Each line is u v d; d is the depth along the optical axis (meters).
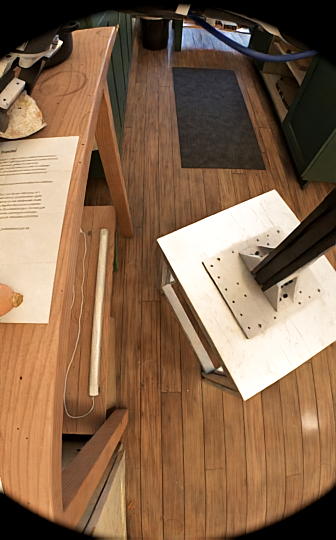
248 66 1.741
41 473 0.168
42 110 0.308
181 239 0.633
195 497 0.799
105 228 0.946
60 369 0.208
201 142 1.385
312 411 0.913
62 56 0.339
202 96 1.547
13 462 0.169
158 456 0.850
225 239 0.637
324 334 0.557
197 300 0.578
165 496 0.799
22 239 0.237
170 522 0.762
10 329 0.207
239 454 0.857
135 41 1.842
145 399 0.921
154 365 0.965
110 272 0.884
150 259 1.123
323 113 0.958
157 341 0.998
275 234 0.636
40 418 0.183
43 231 0.241
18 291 0.219
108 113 0.552
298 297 0.577
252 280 0.589
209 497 0.800
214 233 0.642
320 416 0.906
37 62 0.243
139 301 1.053
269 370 0.527
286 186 1.301
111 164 0.713
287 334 0.555
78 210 0.264
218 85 1.605
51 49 0.229
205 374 0.859
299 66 1.154
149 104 1.506
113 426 0.653
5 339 0.204
